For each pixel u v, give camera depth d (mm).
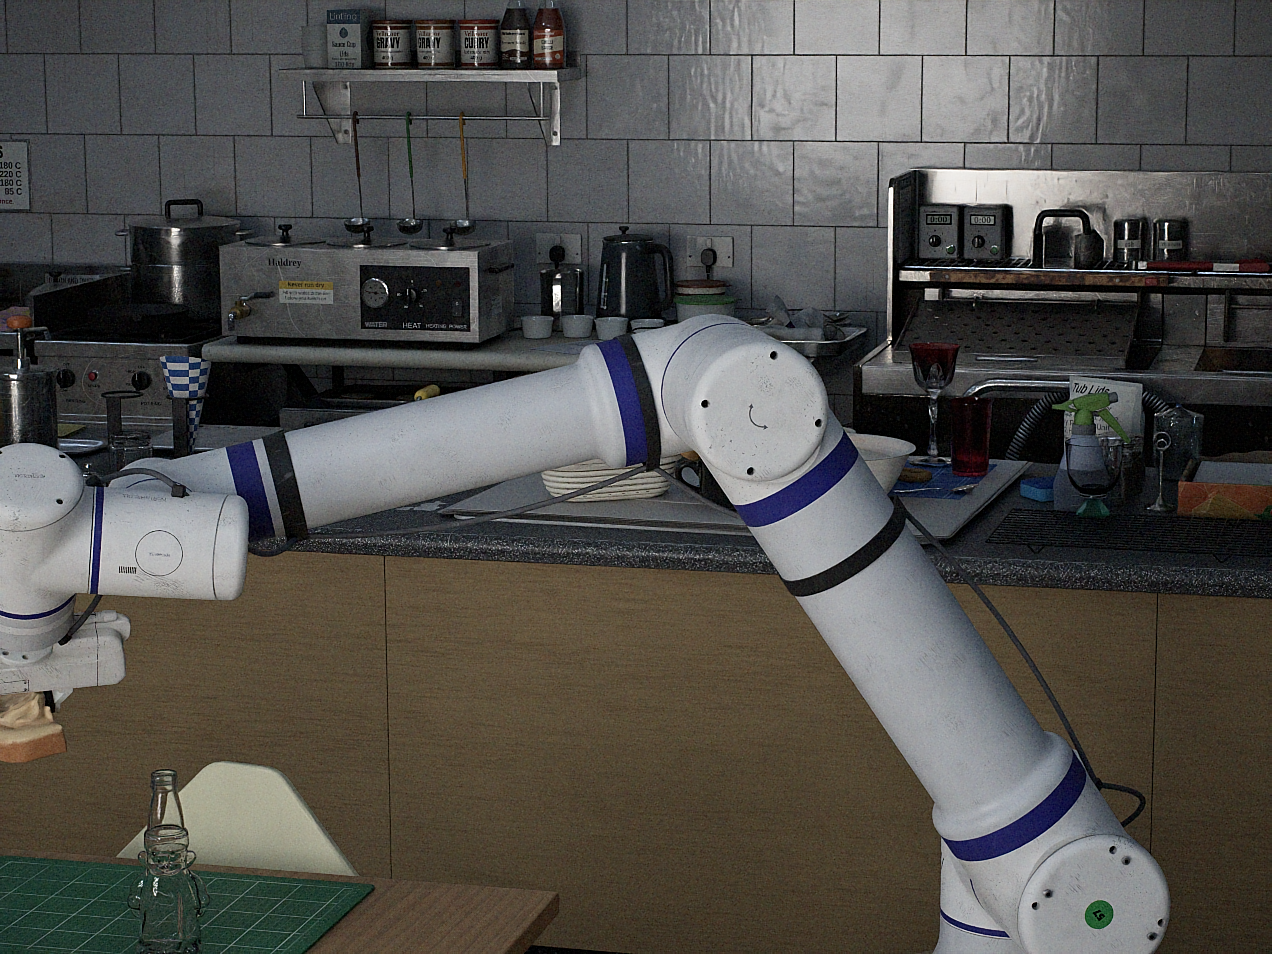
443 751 4421
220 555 2586
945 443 5974
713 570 4233
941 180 6612
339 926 2962
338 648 4435
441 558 4343
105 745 4569
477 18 6845
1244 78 6416
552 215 6884
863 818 4267
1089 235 6400
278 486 2729
